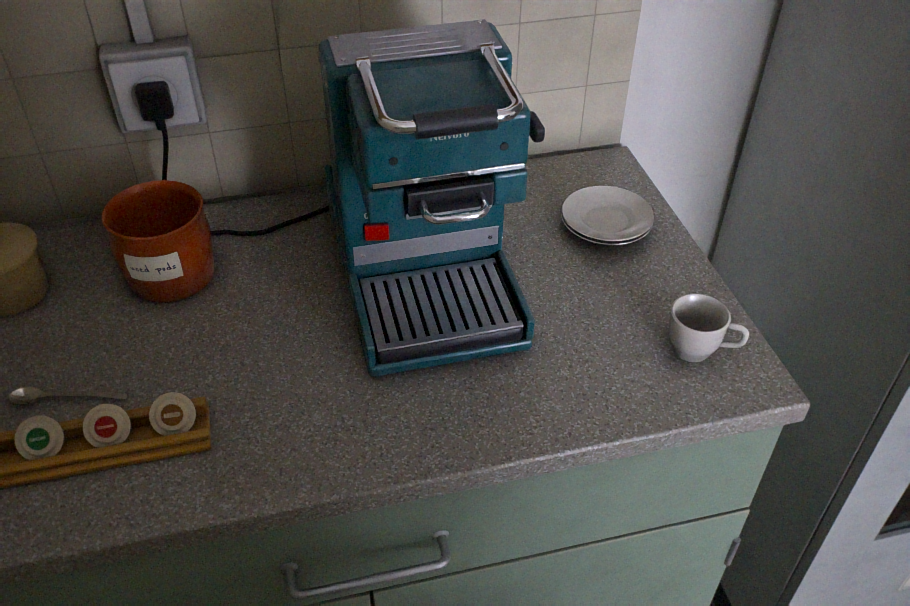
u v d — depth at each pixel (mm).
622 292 1015
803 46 1118
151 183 1002
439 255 974
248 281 1028
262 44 1021
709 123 1275
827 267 1145
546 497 913
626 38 1134
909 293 1000
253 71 1041
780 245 1245
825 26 1069
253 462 836
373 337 902
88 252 1066
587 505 944
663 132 1265
